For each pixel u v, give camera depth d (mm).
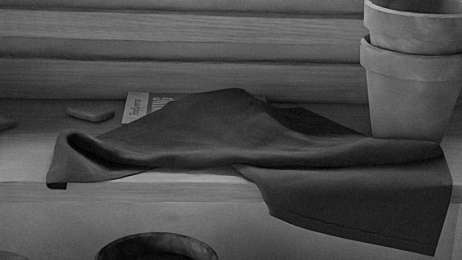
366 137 884
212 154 821
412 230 815
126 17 961
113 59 991
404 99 867
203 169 823
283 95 1016
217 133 865
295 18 978
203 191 798
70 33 961
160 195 796
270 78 1008
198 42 1018
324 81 1015
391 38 853
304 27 982
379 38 865
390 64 852
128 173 802
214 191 799
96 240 1093
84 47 1009
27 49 1004
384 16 845
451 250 1143
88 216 1081
